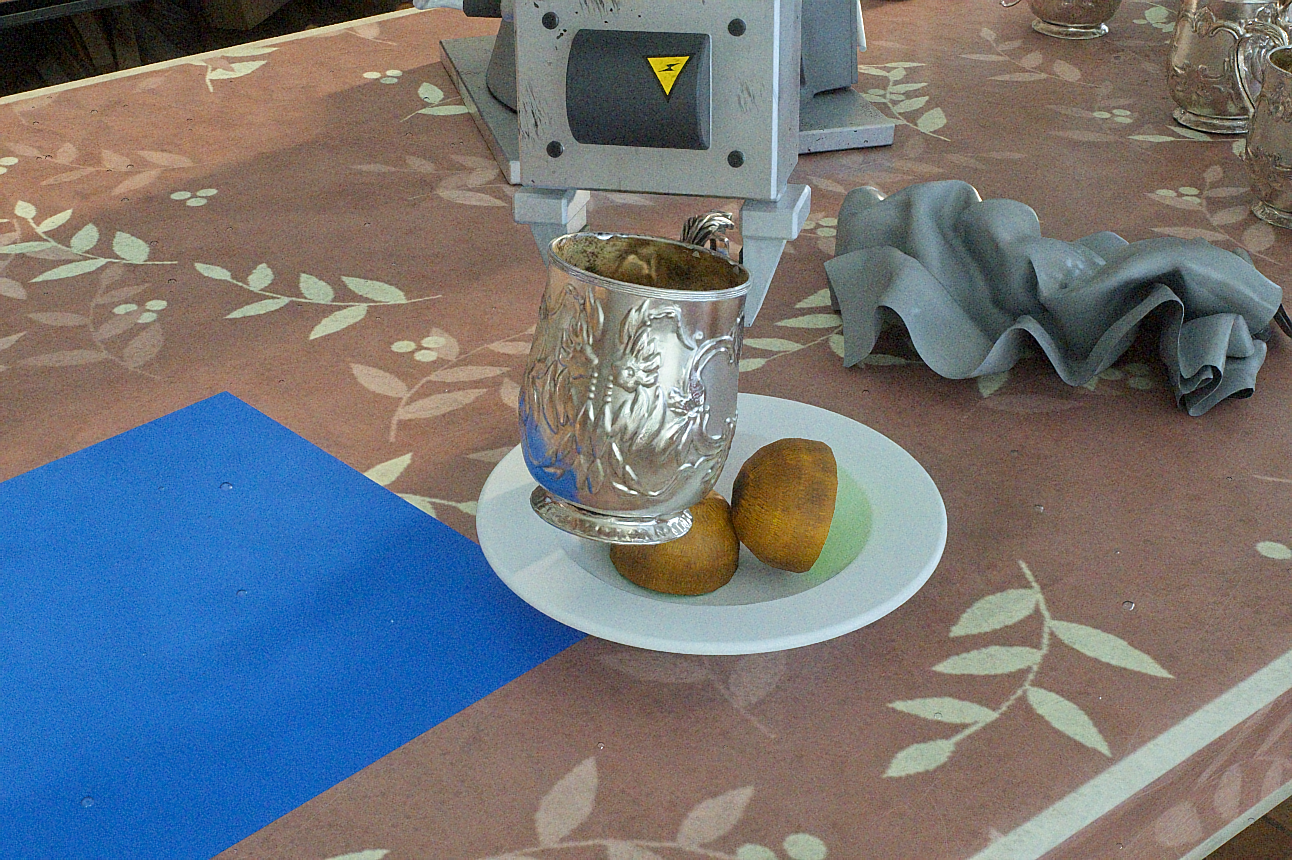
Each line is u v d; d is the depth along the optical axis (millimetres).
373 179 1147
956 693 679
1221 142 1208
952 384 902
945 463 834
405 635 716
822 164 1169
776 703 677
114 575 752
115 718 669
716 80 604
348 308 980
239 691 684
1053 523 788
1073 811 613
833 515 747
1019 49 1387
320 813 624
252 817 621
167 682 688
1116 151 1192
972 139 1211
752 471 711
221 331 956
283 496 808
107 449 845
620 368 605
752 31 594
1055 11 1397
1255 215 1096
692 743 656
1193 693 671
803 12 1213
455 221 1086
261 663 699
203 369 917
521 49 616
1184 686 675
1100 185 1138
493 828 617
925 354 876
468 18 1441
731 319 618
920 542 700
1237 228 1078
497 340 946
